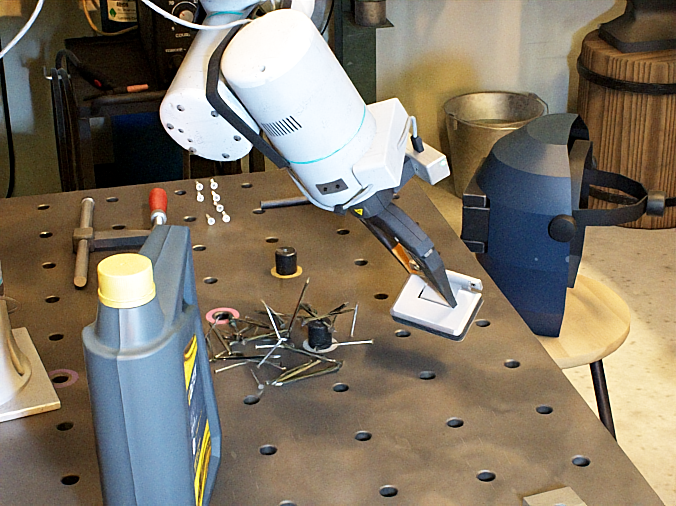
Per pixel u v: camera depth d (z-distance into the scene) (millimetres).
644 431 2919
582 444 1369
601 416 2123
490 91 4140
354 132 1300
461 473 1326
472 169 3982
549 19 4194
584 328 2064
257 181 2019
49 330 1607
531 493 1294
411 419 1416
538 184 1923
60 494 1305
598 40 3854
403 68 4148
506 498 1287
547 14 4185
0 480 1328
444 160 1377
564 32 4224
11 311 1527
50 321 1627
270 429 1403
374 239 1825
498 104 4146
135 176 3759
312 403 1448
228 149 1336
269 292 1687
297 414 1429
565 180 1911
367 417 1421
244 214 1909
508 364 1528
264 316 1630
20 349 1546
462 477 1320
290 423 1413
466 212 2005
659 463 2809
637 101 3720
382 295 1683
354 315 1573
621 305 2130
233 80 1248
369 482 1315
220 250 1801
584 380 3116
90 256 1791
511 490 1299
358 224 1871
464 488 1303
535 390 1465
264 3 1350
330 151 1296
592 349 2005
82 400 1461
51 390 1463
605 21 4242
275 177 2032
